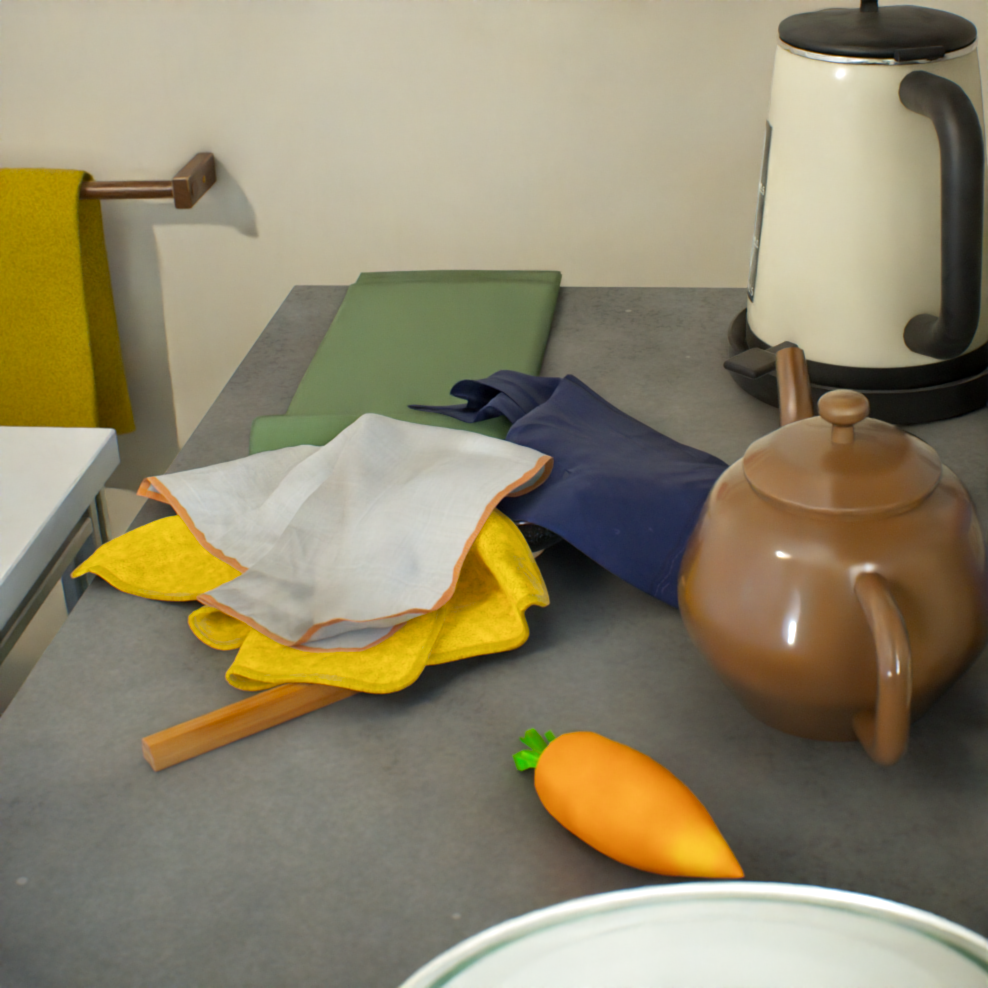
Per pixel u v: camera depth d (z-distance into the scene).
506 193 1.738
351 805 0.738
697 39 1.658
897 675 0.672
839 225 1.030
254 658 0.826
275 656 0.832
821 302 1.048
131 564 0.917
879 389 1.052
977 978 0.416
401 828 0.723
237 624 0.871
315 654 0.830
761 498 0.753
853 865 0.688
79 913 0.676
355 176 1.751
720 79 1.669
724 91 1.673
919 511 0.738
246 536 0.930
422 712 0.800
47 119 1.767
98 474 1.162
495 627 0.842
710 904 0.403
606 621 0.866
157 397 1.871
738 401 1.091
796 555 0.727
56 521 1.090
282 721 0.795
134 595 0.904
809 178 1.035
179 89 1.738
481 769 0.759
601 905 0.398
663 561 0.876
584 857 0.702
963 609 0.736
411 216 1.759
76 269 1.715
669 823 0.661
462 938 0.660
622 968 0.428
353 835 0.719
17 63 1.748
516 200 1.740
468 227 1.756
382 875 0.695
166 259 1.810
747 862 0.694
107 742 0.784
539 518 0.876
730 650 0.745
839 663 0.722
